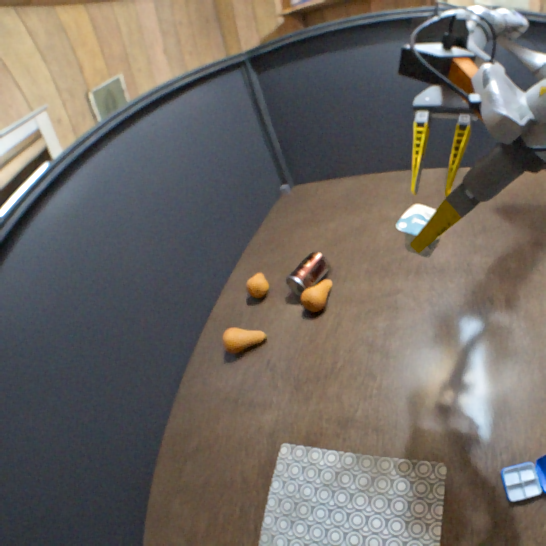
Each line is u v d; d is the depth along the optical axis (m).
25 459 0.169
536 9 0.850
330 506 0.531
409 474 0.558
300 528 0.509
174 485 0.550
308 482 0.556
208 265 0.791
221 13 0.619
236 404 0.655
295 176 1.178
